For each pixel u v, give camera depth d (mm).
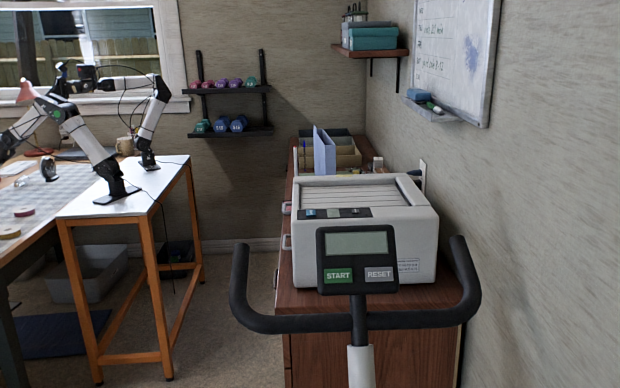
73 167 2361
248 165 2849
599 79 590
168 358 1892
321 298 1095
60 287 2683
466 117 1022
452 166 1183
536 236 766
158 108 2176
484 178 977
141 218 1680
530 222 785
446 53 1172
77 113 1760
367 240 718
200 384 1914
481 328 1026
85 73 1974
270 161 2845
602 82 584
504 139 875
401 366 1143
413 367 1145
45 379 1967
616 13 556
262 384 1903
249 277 2726
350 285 700
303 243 1087
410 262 1113
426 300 1078
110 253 3004
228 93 2698
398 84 1792
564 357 694
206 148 2804
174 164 2265
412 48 1494
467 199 1083
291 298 1099
